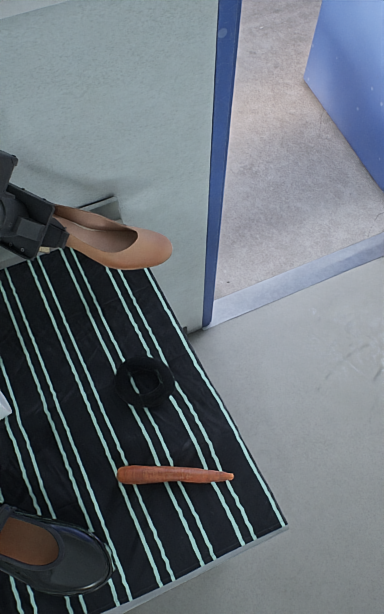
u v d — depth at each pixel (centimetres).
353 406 161.6
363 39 181.8
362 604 136.4
